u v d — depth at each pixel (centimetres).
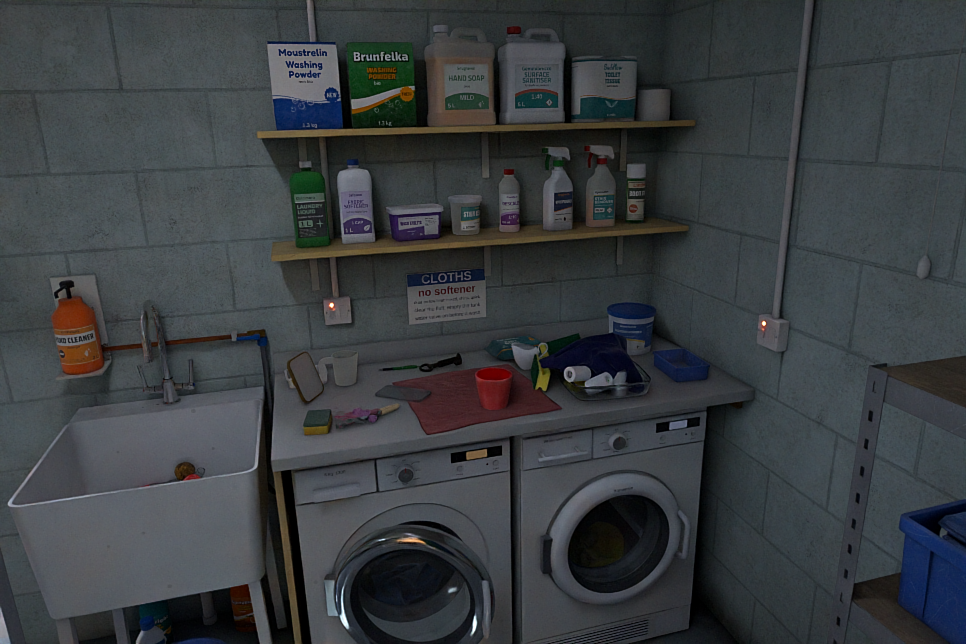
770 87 180.5
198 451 209.2
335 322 219.5
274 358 219.0
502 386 185.1
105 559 163.2
